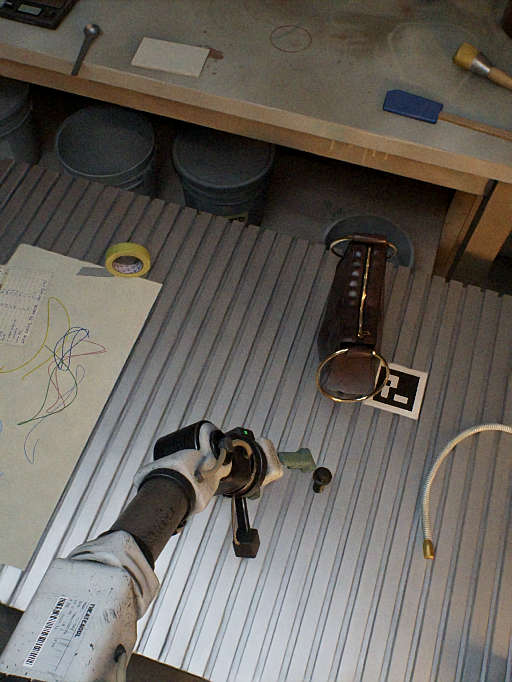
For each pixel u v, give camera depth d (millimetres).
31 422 1024
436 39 1189
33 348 1087
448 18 1219
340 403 1054
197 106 1206
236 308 1135
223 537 947
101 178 1587
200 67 1128
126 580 454
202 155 1611
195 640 892
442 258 2026
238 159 1608
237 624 891
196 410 1041
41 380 1059
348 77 1134
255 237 1210
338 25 1201
